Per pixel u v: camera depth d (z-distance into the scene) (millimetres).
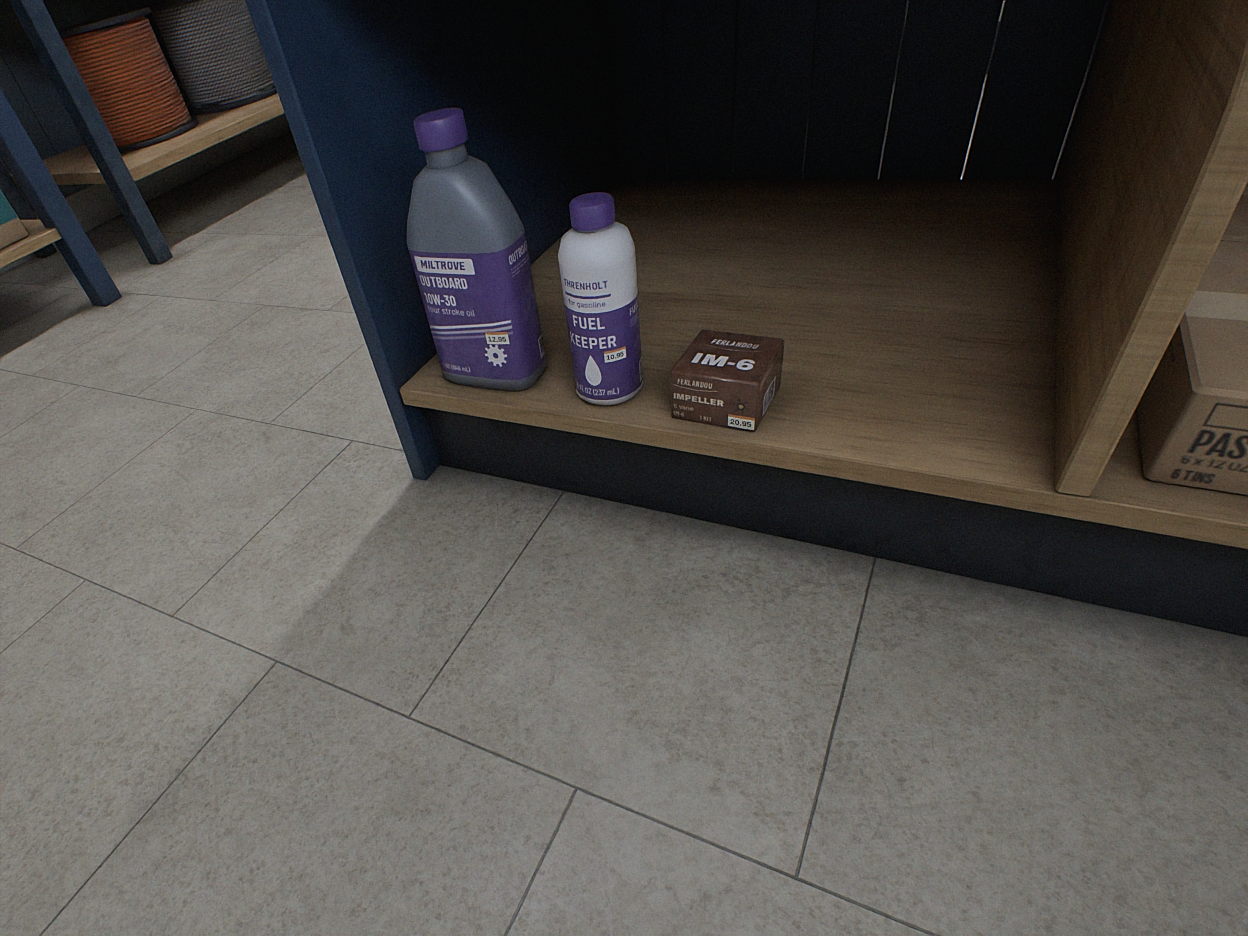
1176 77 391
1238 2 290
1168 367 452
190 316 1274
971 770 454
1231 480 423
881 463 504
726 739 500
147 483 883
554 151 862
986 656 511
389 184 626
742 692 525
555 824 476
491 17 697
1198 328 440
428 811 499
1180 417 415
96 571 769
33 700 644
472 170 540
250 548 751
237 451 900
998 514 512
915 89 806
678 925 418
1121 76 556
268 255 1447
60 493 903
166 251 1539
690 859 445
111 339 1262
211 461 894
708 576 613
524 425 689
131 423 1009
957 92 790
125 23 1479
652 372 643
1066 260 614
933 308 642
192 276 1437
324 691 593
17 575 789
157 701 617
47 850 527
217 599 701
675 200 948
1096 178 566
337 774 533
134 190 1447
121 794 553
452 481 775
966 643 521
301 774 539
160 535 797
